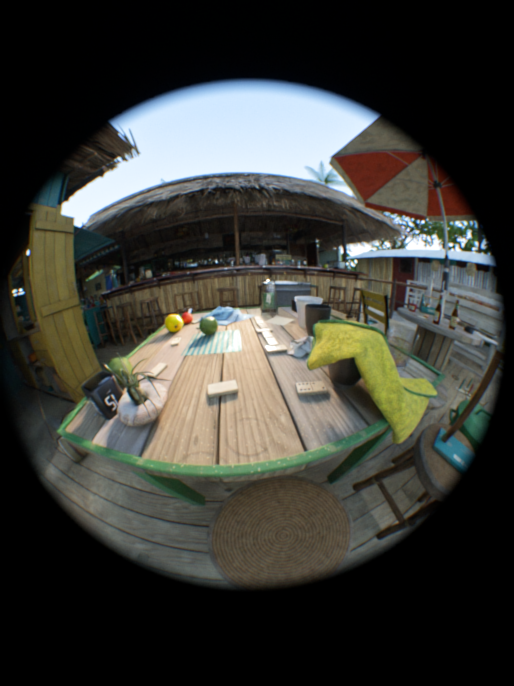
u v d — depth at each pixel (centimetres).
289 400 22.0
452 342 51.4
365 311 112.6
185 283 262.2
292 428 17.0
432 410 57.3
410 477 27.6
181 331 56.7
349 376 19.6
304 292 158.2
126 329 248.2
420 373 20.2
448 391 61.7
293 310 78.4
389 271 409.7
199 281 265.6
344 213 157.9
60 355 64.1
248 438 16.1
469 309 59.9
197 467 11.5
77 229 69.6
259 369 30.8
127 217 134.4
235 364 33.1
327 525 12.9
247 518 17.8
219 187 136.3
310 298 54.3
